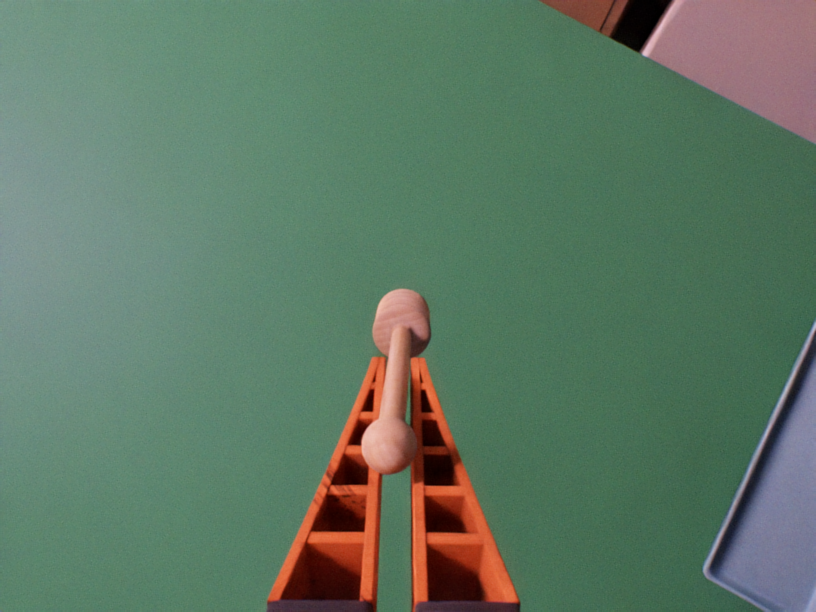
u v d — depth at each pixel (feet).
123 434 1.541
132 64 1.739
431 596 0.431
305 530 0.407
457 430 1.539
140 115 1.709
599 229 1.640
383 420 0.438
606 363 1.571
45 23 1.765
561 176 1.669
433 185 1.666
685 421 1.542
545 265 1.621
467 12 1.767
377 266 1.623
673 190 1.660
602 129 1.696
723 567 1.456
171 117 1.707
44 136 1.698
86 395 1.560
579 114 1.705
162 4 1.776
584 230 1.640
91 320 1.597
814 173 1.668
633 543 1.486
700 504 1.503
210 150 1.688
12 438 1.540
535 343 1.581
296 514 1.502
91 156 1.686
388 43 1.749
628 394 1.555
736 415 1.544
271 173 1.674
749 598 1.398
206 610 1.461
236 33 1.757
